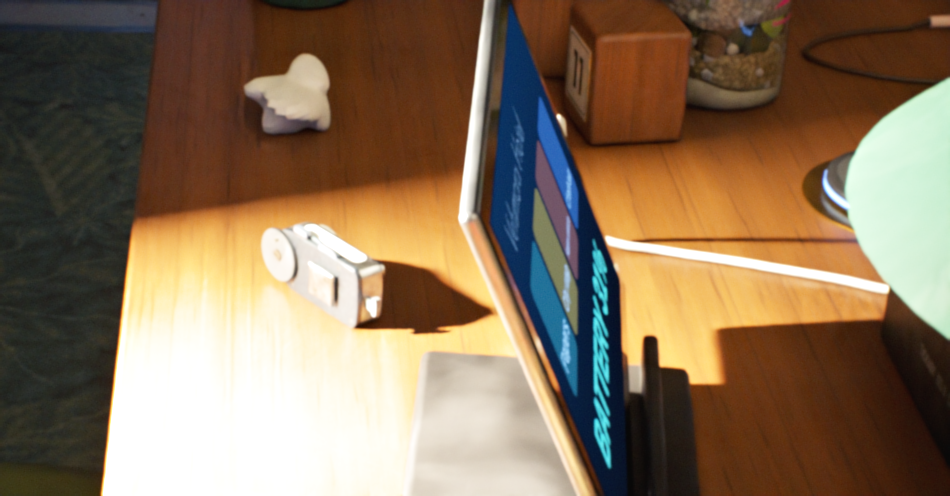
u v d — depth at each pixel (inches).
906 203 20.84
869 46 56.17
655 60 48.81
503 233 31.11
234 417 38.34
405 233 45.17
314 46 54.28
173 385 39.22
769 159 49.46
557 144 38.58
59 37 146.65
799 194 47.84
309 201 46.32
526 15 52.29
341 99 51.35
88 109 136.09
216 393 39.04
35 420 103.04
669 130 49.75
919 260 20.09
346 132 49.65
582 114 49.72
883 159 21.95
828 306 43.19
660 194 47.49
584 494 32.00
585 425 32.64
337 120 50.23
